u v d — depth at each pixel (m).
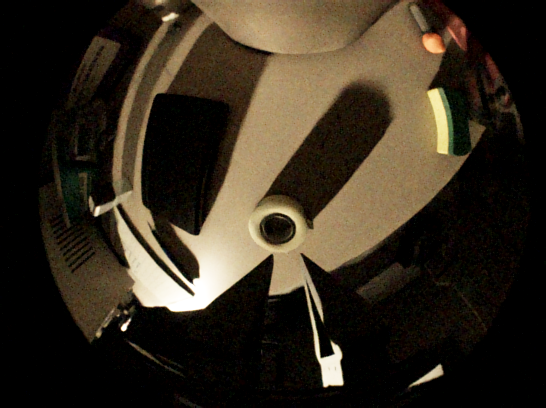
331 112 0.119
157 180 0.131
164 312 1.013
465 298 0.085
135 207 0.164
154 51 0.089
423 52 0.075
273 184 0.142
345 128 0.122
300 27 0.057
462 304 0.237
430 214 0.294
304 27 0.056
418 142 0.118
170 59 0.098
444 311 0.320
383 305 0.711
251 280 0.068
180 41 0.090
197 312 1.413
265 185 0.143
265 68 0.108
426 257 0.254
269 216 0.136
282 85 0.113
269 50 0.097
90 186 0.131
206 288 0.204
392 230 0.152
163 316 0.961
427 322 0.361
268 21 0.050
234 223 0.157
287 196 0.143
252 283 0.066
